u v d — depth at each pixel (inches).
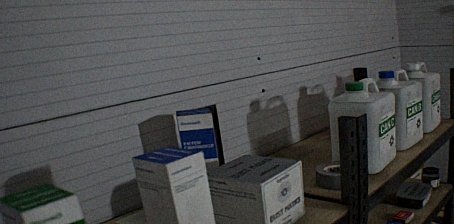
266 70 49.75
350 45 64.75
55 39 31.05
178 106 40.45
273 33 50.28
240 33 46.05
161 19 38.20
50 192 18.81
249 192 28.56
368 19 69.26
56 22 30.97
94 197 34.38
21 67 29.31
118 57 35.28
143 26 36.84
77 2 32.05
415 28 77.07
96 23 33.48
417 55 78.38
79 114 33.04
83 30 32.70
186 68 40.83
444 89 76.63
